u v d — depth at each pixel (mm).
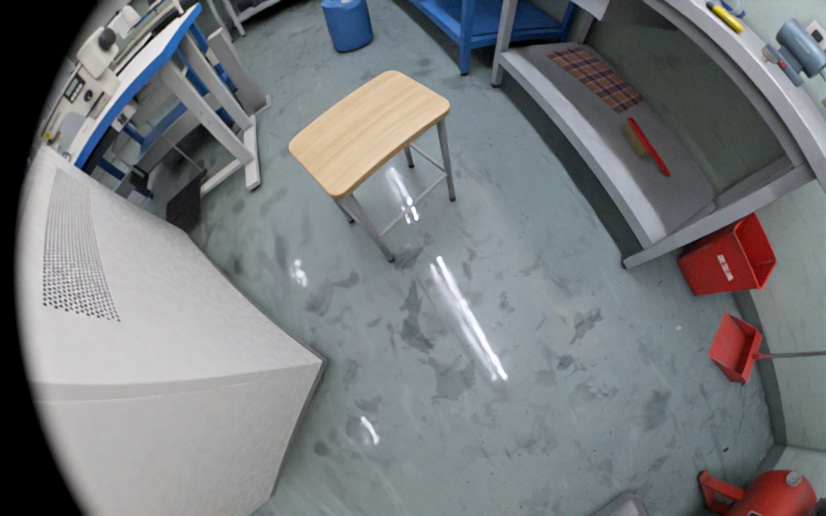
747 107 607
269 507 587
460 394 822
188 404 209
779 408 841
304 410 642
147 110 331
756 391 943
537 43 1317
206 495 224
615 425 846
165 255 407
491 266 936
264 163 929
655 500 771
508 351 873
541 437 812
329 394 763
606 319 939
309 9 1300
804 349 678
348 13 906
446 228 950
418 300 879
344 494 672
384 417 772
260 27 1224
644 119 944
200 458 226
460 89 1129
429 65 1159
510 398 836
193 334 300
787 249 687
